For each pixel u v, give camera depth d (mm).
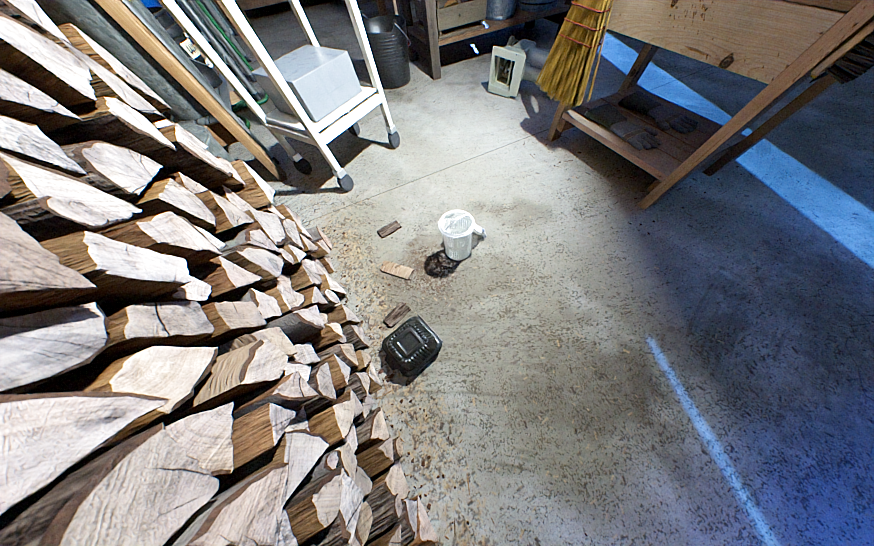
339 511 247
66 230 159
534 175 814
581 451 435
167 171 307
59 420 116
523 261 645
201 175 335
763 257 608
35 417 110
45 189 173
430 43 1074
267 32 1770
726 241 639
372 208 781
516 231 698
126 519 113
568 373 501
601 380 491
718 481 404
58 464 110
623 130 695
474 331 558
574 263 633
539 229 697
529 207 742
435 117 1038
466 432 460
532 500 407
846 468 403
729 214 683
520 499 408
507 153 883
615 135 713
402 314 580
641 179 774
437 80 1213
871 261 586
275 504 180
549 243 670
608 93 1051
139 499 120
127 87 263
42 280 127
